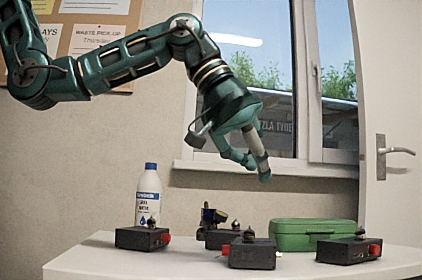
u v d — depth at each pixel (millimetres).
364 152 1016
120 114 1195
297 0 1472
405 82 1085
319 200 1271
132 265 525
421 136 1068
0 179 1087
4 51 503
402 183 1022
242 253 590
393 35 1107
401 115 1058
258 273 518
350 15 1110
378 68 1064
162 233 741
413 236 1008
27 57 492
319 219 807
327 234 741
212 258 648
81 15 1209
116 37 1219
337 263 572
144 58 504
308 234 745
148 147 1195
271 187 1247
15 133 1120
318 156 1352
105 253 605
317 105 1383
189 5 1298
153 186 855
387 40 1095
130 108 1204
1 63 1131
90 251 606
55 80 497
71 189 1130
